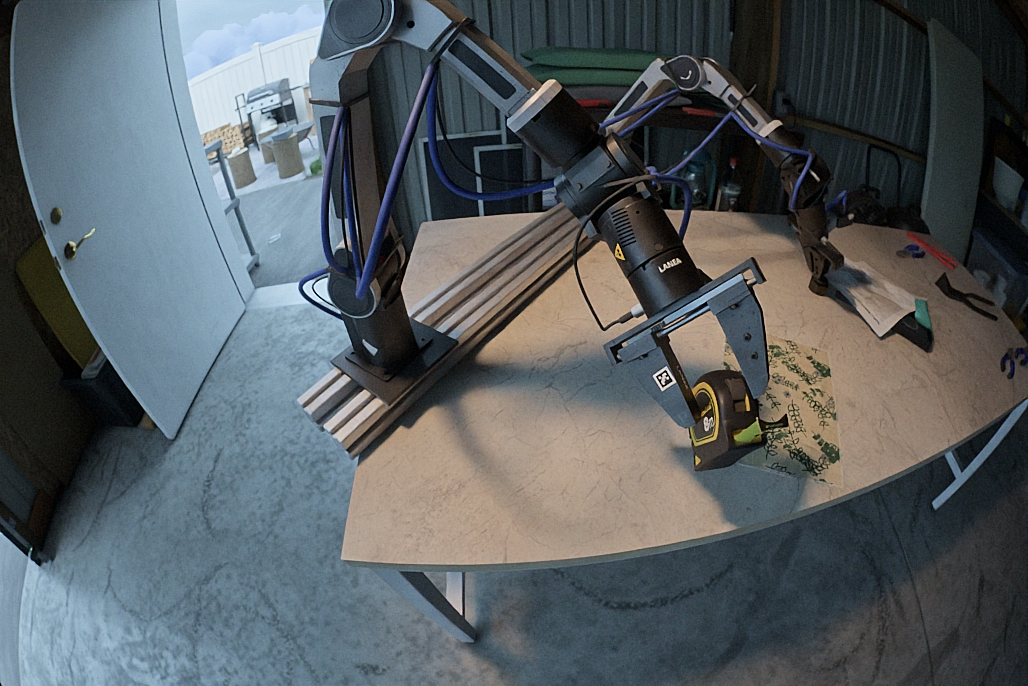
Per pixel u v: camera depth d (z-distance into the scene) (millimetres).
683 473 435
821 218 531
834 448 425
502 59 275
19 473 733
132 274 1113
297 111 5746
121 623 685
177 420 1369
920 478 995
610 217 324
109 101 777
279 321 1903
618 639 855
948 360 506
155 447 1301
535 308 667
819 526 987
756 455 438
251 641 800
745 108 516
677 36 1335
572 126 301
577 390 537
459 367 579
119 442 1300
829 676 621
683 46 1361
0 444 616
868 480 381
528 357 587
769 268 738
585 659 823
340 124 293
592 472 447
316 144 4939
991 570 558
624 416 502
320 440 1364
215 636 781
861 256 786
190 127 1386
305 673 760
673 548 388
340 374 525
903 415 441
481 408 524
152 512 1068
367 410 475
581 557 376
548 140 308
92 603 684
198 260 1564
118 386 1260
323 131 321
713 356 567
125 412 1301
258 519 1115
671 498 414
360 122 337
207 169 1593
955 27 780
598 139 318
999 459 884
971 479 893
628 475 441
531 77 303
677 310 332
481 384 554
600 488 432
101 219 898
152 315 1247
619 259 332
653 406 510
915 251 829
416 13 244
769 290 682
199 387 1560
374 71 1411
